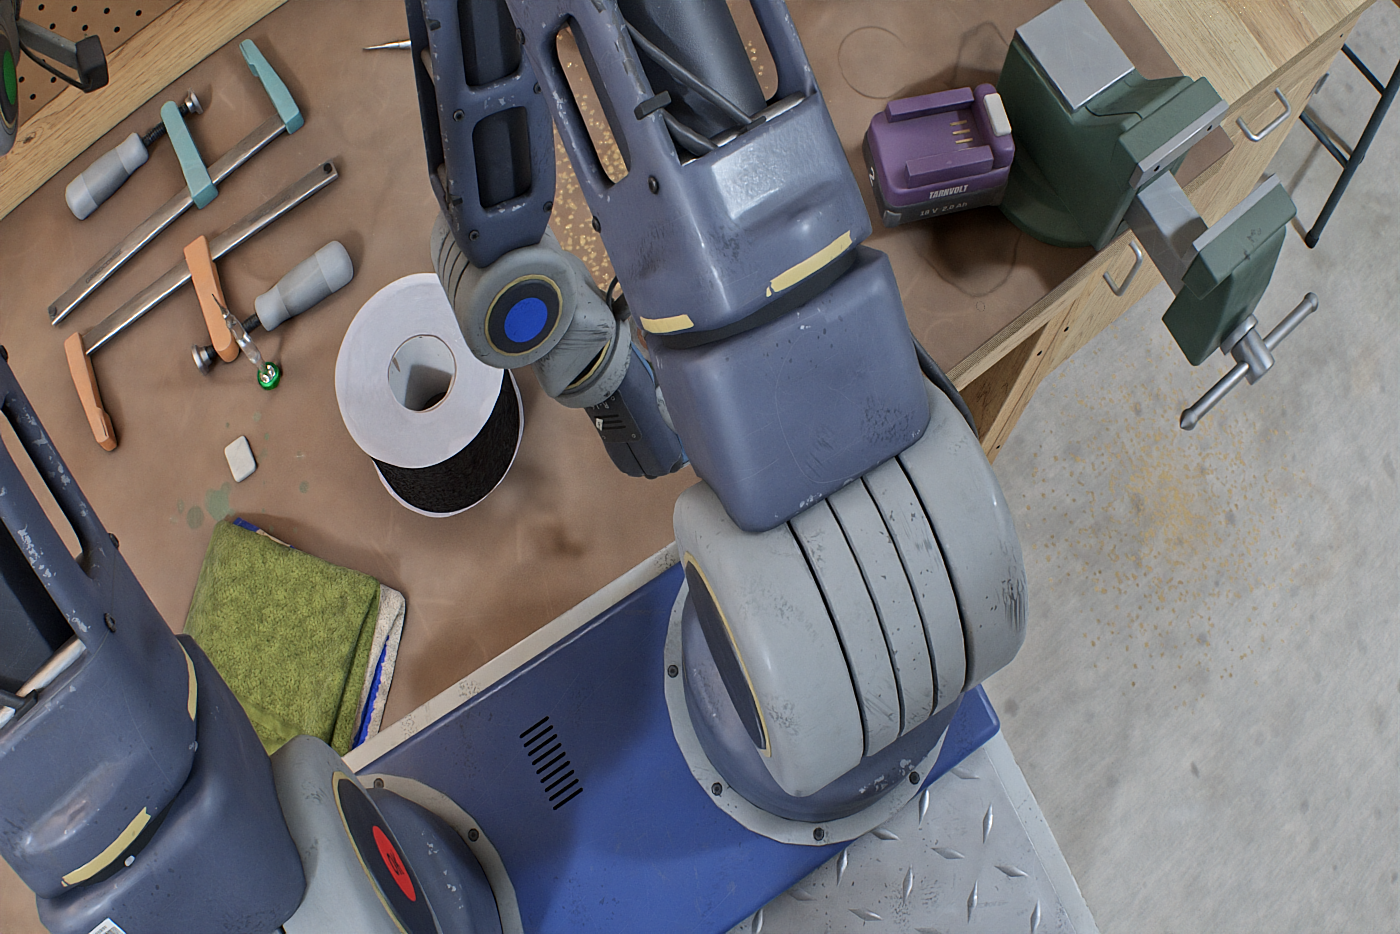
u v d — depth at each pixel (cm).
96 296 95.7
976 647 41.8
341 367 83.4
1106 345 194.8
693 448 42.5
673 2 37.9
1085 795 172.5
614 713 59.0
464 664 86.9
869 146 94.6
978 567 40.7
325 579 85.2
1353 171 183.4
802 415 39.1
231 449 90.9
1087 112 88.7
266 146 100.2
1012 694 177.1
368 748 62.1
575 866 56.7
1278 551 184.3
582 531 90.1
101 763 30.1
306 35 103.9
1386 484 188.2
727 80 38.8
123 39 93.5
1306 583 182.6
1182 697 177.0
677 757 58.4
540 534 89.9
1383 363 195.4
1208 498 186.9
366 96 101.7
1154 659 178.8
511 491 90.9
